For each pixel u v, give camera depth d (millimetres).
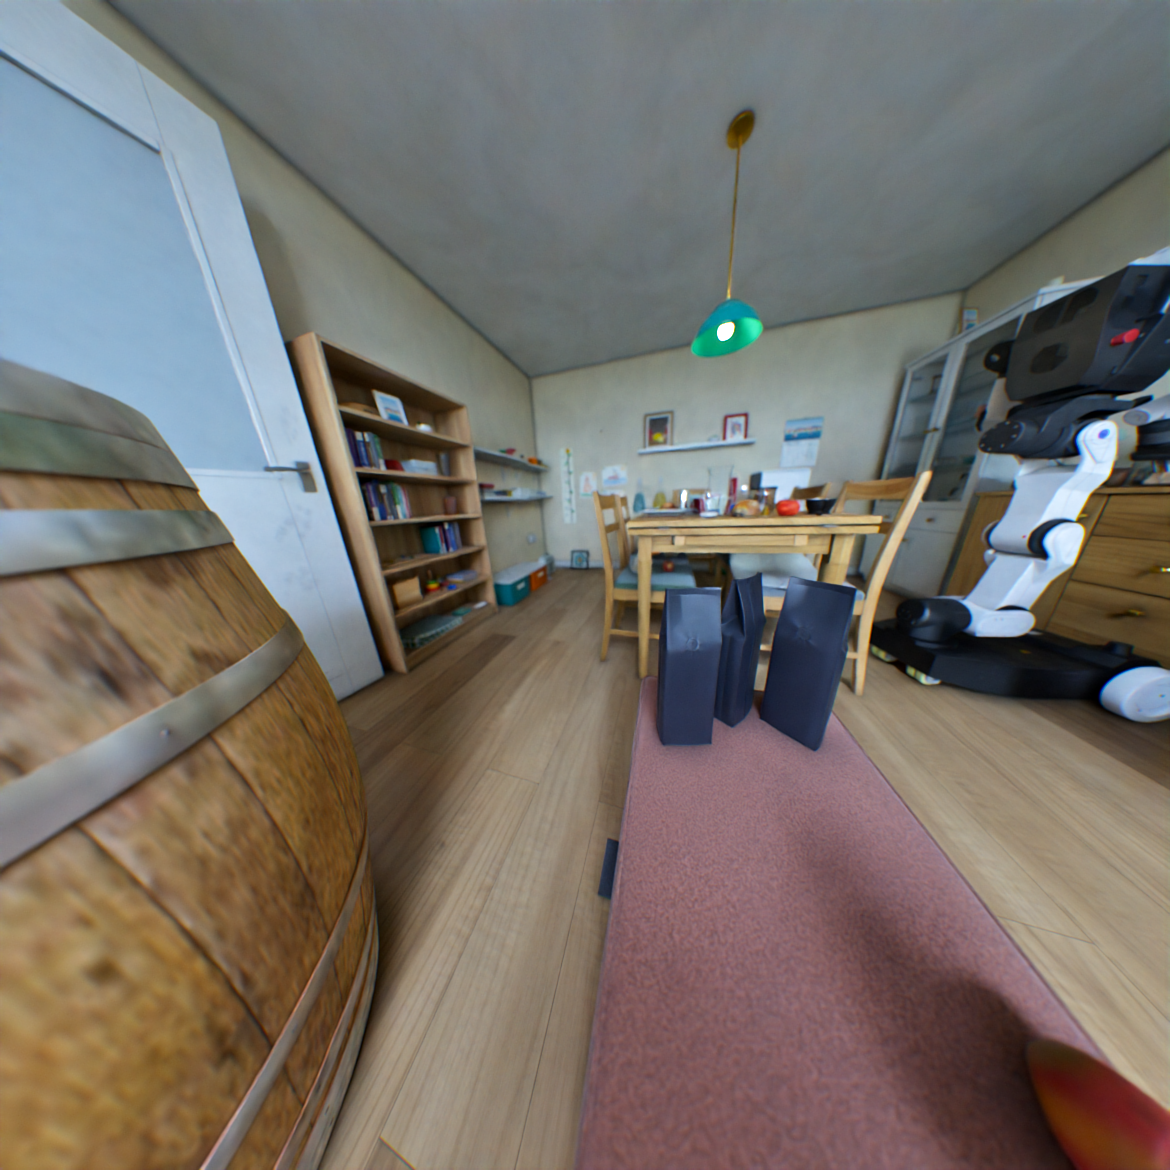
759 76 892
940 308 1957
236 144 928
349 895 354
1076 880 528
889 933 246
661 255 1549
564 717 1020
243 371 849
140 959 176
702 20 781
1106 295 735
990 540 1053
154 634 211
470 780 795
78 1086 153
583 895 547
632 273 1665
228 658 257
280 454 941
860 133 1045
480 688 1208
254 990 234
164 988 184
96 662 181
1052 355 836
